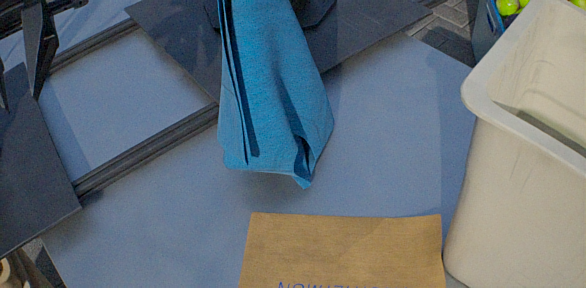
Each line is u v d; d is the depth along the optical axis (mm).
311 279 419
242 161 435
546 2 329
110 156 544
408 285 406
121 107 606
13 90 616
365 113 569
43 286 813
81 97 628
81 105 616
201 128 557
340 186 494
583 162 210
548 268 288
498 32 1172
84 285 421
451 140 530
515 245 303
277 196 490
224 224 469
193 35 667
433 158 512
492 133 257
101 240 459
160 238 460
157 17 715
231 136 414
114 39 723
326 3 691
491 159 270
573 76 358
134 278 427
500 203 290
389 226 453
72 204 461
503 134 249
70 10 828
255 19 355
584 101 361
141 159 525
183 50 642
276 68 401
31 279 731
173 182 510
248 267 431
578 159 212
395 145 530
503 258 324
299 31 409
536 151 236
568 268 269
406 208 468
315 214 471
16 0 310
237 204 485
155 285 422
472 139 288
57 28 783
